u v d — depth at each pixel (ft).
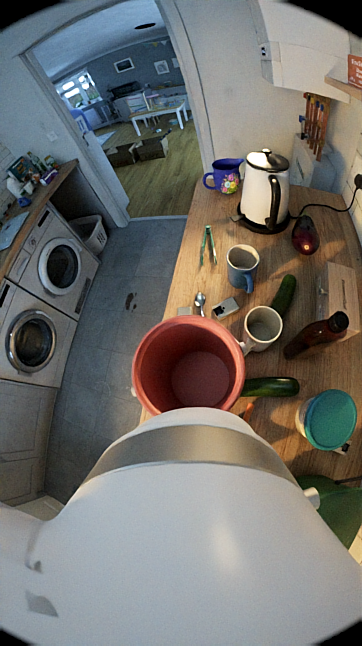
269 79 1.081
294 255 1.742
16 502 3.154
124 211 6.216
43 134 3.049
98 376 5.113
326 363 1.396
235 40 0.848
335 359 1.382
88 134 4.065
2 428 3.286
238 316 1.697
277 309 1.453
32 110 2.246
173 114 10.628
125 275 5.905
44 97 1.970
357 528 0.505
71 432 4.797
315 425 1.027
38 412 4.392
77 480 4.326
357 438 1.121
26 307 3.934
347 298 1.231
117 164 8.382
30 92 1.713
